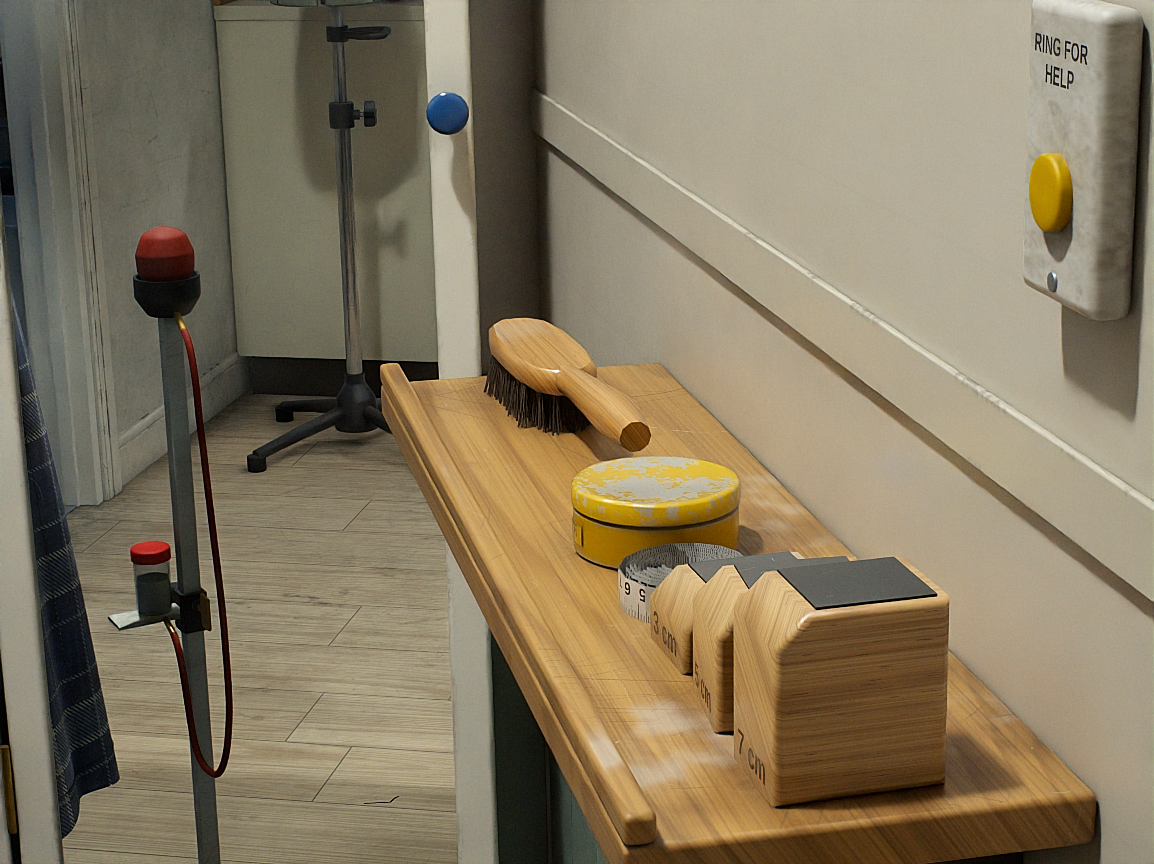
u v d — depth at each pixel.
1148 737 0.755
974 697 0.879
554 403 1.229
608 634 0.950
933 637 0.786
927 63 0.904
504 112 1.703
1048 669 0.833
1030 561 0.842
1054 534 0.818
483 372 1.754
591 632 0.953
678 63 1.283
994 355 0.860
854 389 1.025
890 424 0.981
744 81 1.157
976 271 0.871
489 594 1.004
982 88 0.851
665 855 0.766
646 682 0.900
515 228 1.729
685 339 1.317
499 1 1.680
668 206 1.315
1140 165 0.727
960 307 0.890
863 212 0.994
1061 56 0.741
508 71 1.695
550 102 1.626
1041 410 0.821
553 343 1.278
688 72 1.263
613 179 1.448
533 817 1.861
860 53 0.981
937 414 0.913
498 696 1.825
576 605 0.984
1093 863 0.808
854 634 0.778
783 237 1.113
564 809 1.796
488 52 1.688
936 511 0.935
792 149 1.087
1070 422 0.797
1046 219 0.751
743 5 1.148
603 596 0.993
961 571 0.912
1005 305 0.846
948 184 0.892
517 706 1.831
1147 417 0.737
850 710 0.786
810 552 1.043
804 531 1.071
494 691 1.824
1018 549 0.852
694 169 1.267
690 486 1.037
